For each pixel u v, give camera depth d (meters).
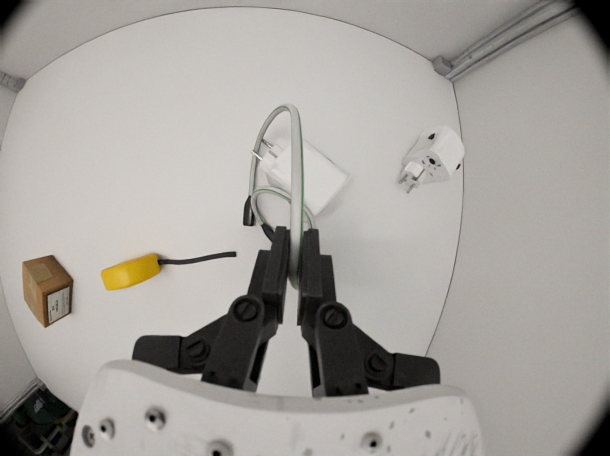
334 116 0.213
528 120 0.112
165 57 0.167
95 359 0.185
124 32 0.137
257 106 0.199
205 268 0.208
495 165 0.186
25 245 0.136
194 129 0.190
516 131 0.137
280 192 0.149
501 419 0.081
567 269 0.072
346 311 0.058
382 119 0.223
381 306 0.248
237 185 0.205
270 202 0.213
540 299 0.103
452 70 0.208
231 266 0.213
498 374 0.125
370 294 0.243
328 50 0.202
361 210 0.229
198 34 0.169
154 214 0.193
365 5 0.153
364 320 0.246
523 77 0.093
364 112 0.218
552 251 0.097
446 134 0.168
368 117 0.220
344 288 0.236
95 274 0.182
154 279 0.199
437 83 0.233
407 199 0.239
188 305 0.209
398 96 0.224
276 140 0.207
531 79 0.081
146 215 0.191
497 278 0.178
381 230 0.236
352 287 0.238
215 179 0.201
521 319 0.123
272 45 0.190
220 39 0.177
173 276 0.203
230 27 0.176
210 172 0.199
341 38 0.202
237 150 0.201
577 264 0.059
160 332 0.205
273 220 0.215
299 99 0.205
